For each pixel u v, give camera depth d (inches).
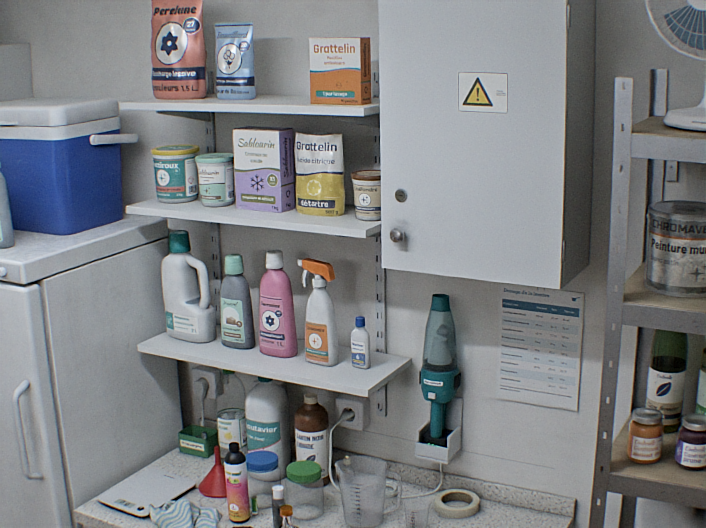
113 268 95.88
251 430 97.75
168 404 106.33
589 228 82.58
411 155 79.64
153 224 100.75
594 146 81.10
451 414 93.98
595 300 84.44
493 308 89.49
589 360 86.07
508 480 93.13
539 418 89.90
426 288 92.38
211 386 106.52
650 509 79.50
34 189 95.03
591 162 80.93
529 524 89.04
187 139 101.85
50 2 106.94
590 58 77.61
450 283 91.02
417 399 95.91
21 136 93.99
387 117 79.83
